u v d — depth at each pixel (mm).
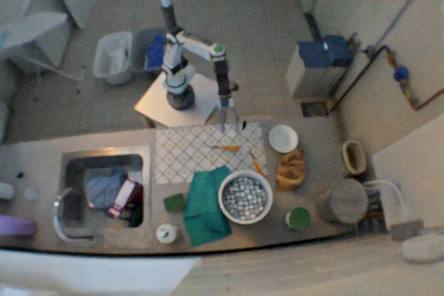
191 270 636
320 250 745
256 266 618
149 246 1017
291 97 2321
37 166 1142
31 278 710
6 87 2187
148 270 746
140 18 2738
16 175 1121
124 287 722
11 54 1600
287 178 1121
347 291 283
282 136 1197
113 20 2744
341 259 520
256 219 876
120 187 1212
